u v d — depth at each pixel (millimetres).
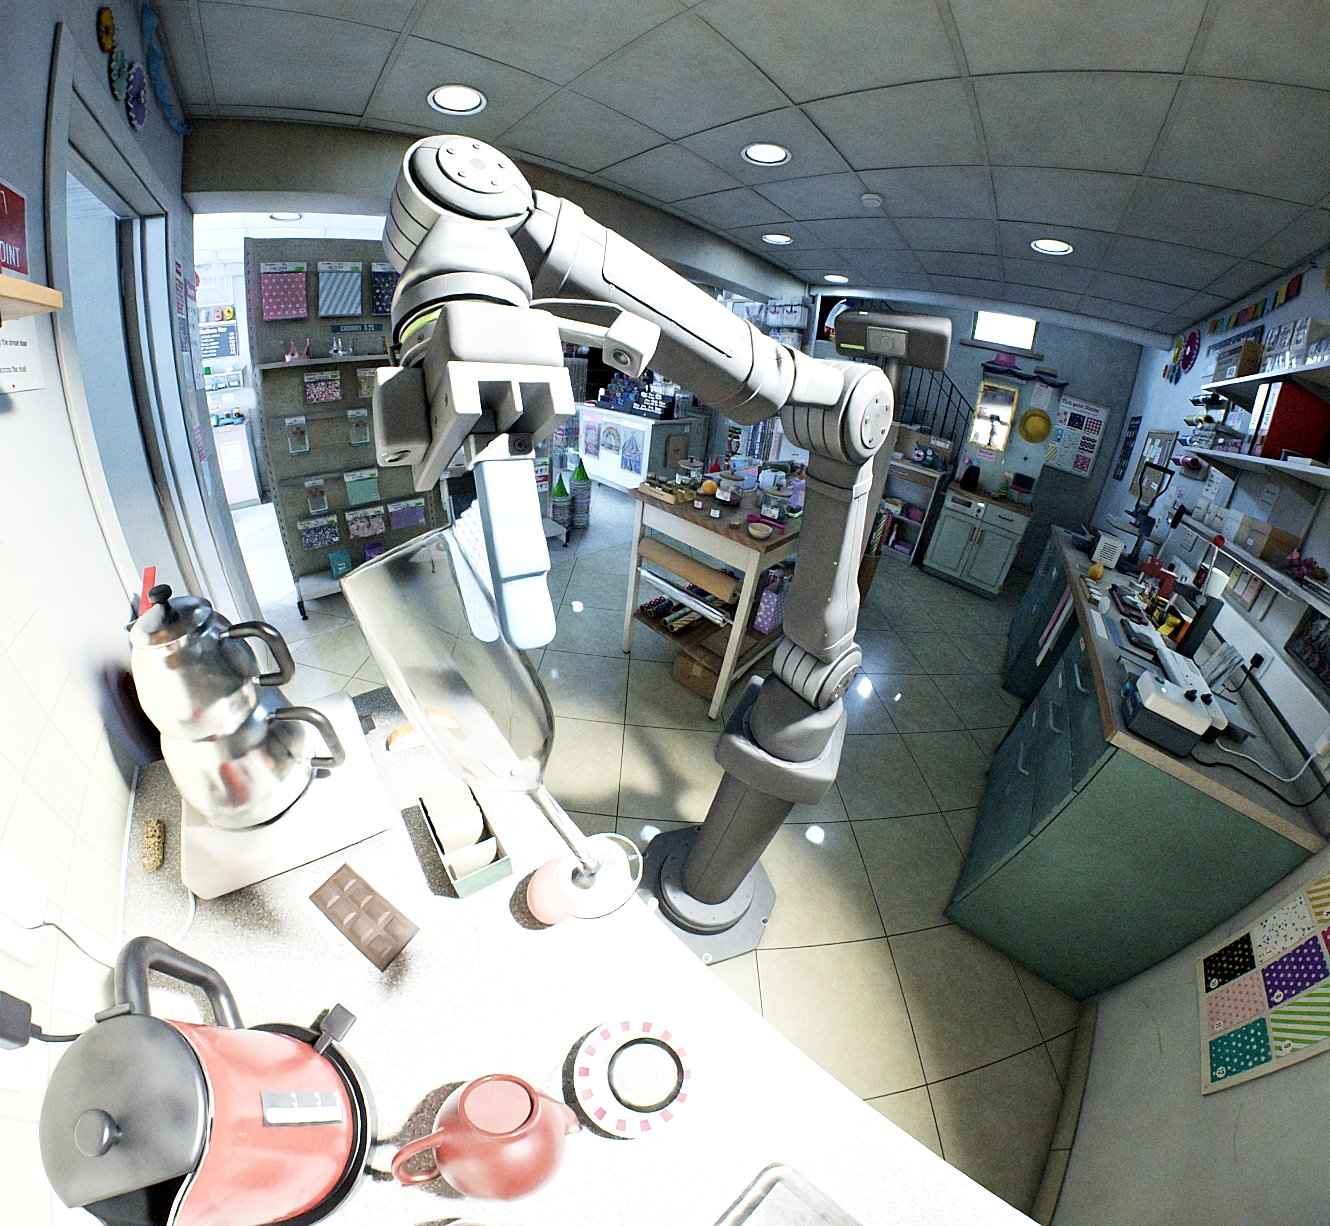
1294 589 316
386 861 402
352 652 1980
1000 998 596
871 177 1377
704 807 1371
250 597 1734
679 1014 279
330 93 916
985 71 556
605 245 217
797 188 1691
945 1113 381
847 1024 660
